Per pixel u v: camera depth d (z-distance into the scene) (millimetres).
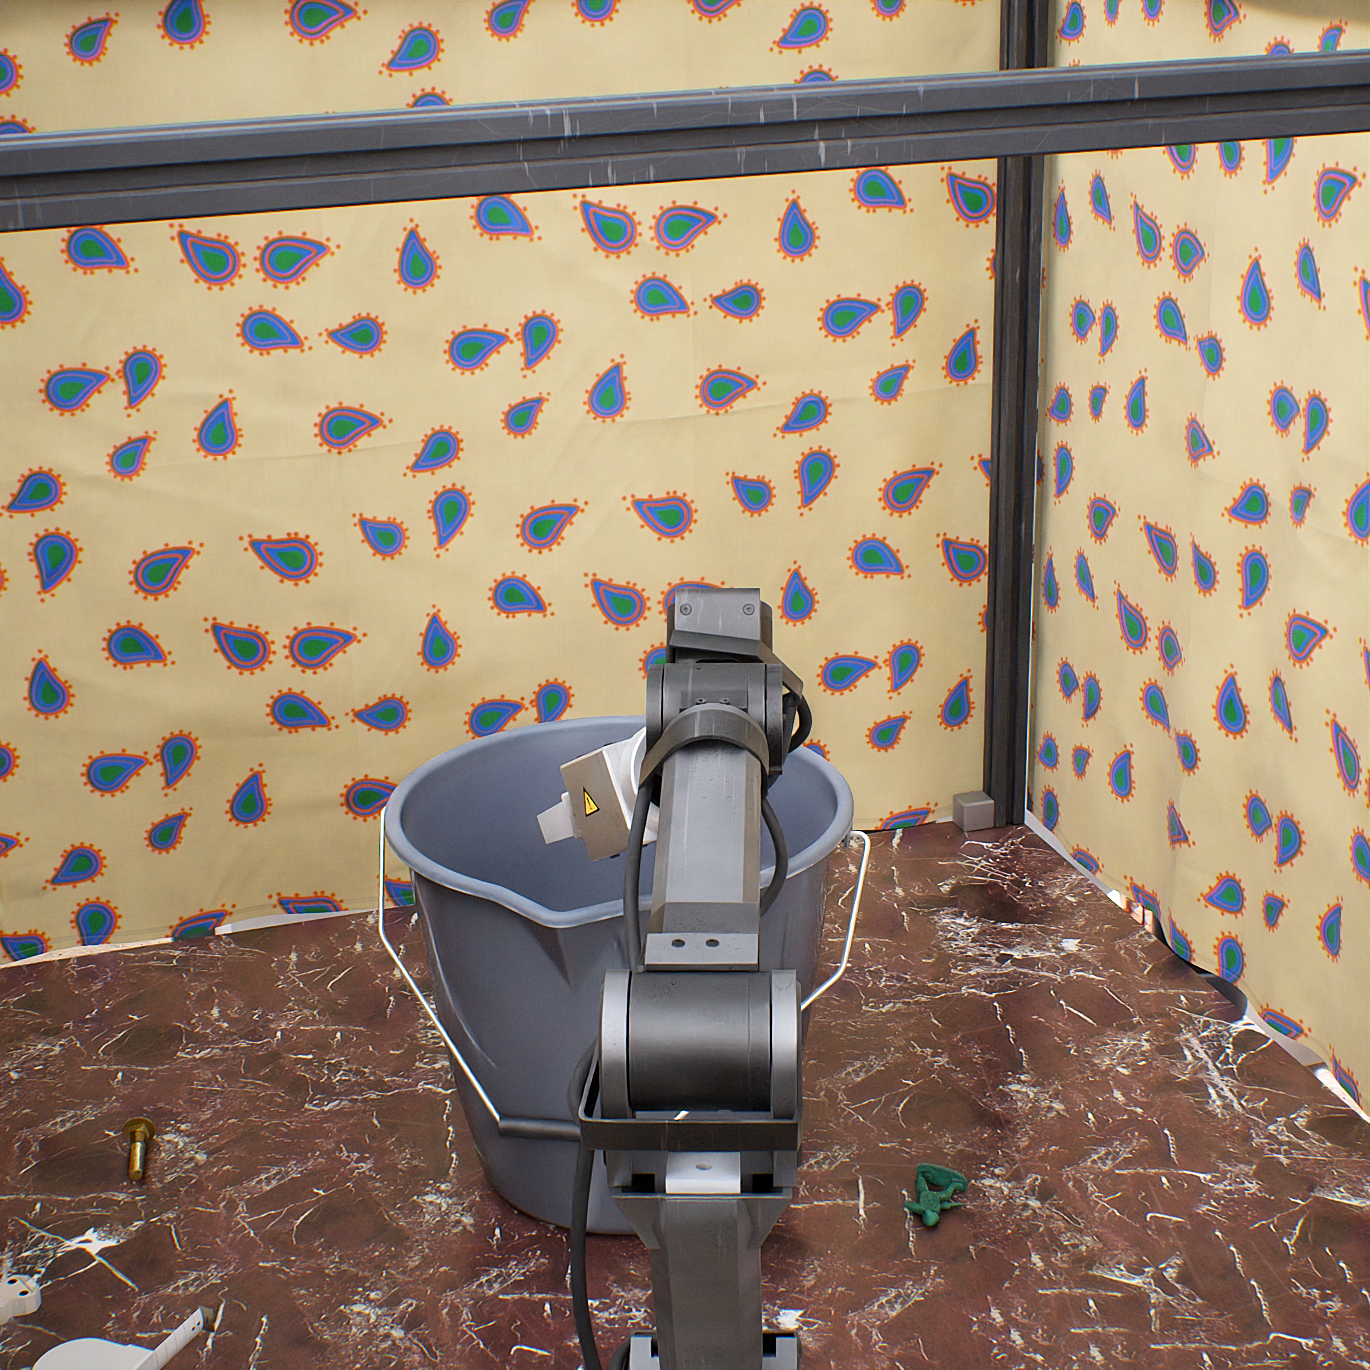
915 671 2257
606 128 940
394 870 2159
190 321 1965
